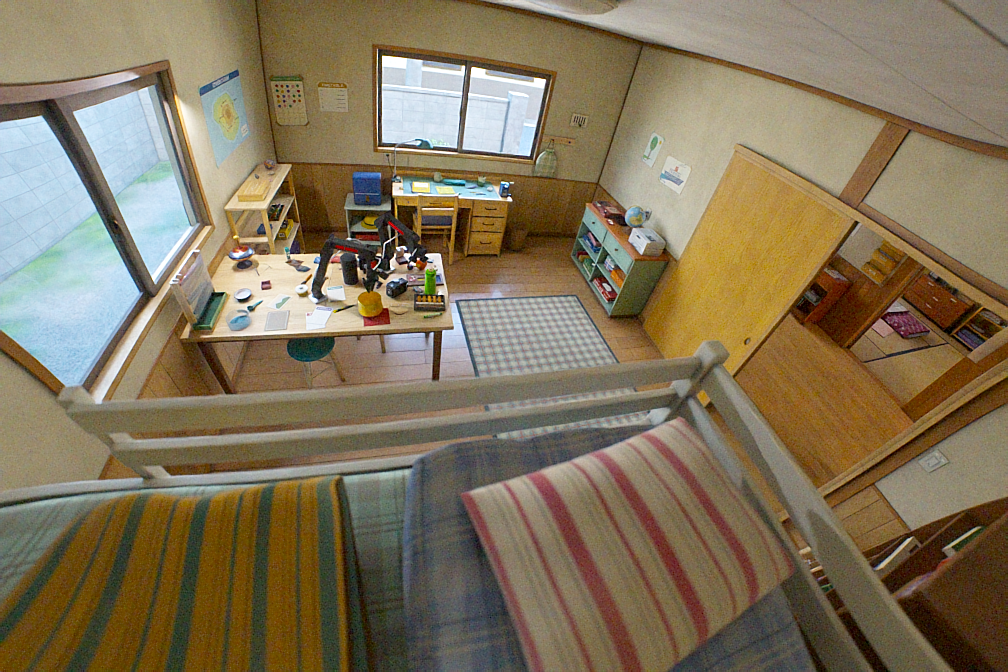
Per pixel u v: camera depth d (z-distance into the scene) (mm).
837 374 3896
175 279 1591
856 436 3171
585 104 3854
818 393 3563
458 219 4453
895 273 3679
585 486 564
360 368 2759
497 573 500
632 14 1598
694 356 989
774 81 2224
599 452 645
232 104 2306
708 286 2949
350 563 585
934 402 3302
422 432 848
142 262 1480
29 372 877
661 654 411
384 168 3787
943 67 603
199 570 480
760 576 503
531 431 2627
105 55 1120
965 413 1362
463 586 530
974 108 814
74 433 1015
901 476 1623
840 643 595
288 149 3374
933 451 1487
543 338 3404
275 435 743
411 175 3890
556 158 4159
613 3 1250
